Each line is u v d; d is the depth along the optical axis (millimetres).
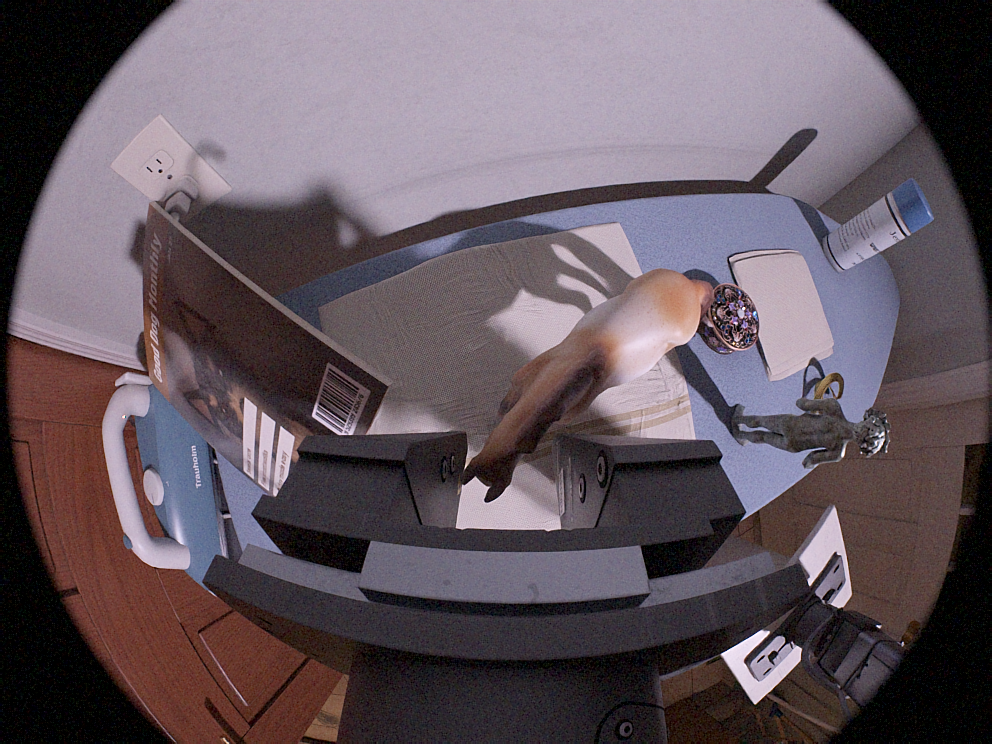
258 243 290
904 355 362
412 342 297
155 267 162
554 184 368
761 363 299
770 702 630
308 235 319
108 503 219
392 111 205
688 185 413
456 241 313
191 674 197
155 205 140
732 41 142
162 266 161
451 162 289
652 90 224
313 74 141
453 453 116
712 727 643
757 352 300
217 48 77
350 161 243
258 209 245
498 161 306
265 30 87
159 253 156
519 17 140
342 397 181
